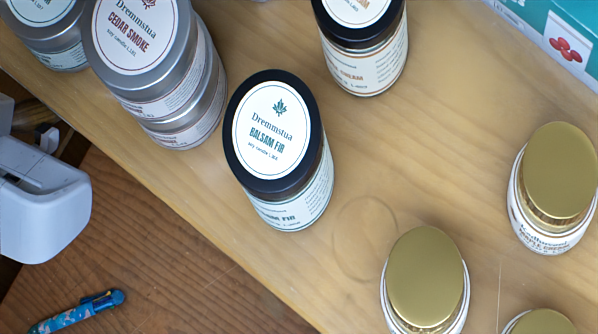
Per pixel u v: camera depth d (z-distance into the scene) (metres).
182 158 0.711
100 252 1.234
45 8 0.676
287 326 1.211
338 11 0.631
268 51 0.727
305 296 0.688
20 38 0.679
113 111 0.719
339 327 0.683
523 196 0.638
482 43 0.726
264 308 1.216
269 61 0.725
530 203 0.629
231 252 0.696
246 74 0.723
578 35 0.667
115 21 0.613
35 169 0.747
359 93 0.706
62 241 0.745
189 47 0.617
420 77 0.721
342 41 0.631
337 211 0.701
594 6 0.655
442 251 0.616
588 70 0.697
